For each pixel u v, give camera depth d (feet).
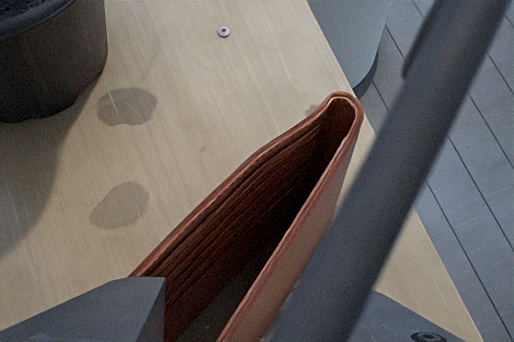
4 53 0.975
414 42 0.249
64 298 1.047
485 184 4.440
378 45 4.886
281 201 0.976
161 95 1.206
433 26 0.179
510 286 4.154
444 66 0.168
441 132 0.165
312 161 1.031
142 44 1.251
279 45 1.258
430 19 0.227
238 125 1.184
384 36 4.920
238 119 1.189
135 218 1.106
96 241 1.088
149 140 1.167
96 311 0.597
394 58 4.842
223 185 0.821
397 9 5.026
